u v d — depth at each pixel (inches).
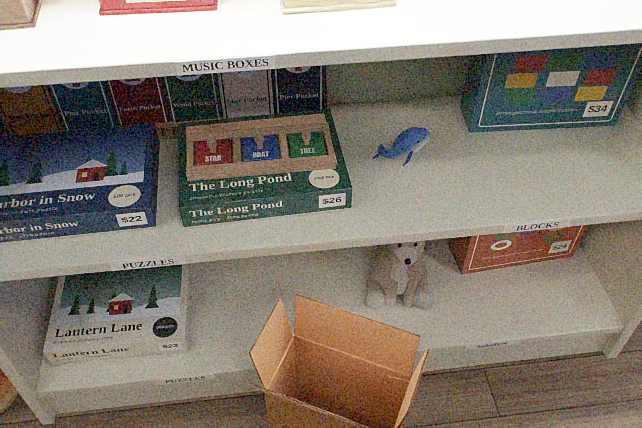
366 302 50.62
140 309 47.65
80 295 48.52
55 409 48.42
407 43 27.81
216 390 49.46
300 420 35.81
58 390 45.31
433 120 44.80
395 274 48.13
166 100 41.22
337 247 37.46
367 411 40.66
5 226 35.45
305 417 35.26
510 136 43.59
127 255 36.16
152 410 49.22
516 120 43.32
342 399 40.85
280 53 27.31
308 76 41.22
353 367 37.38
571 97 42.20
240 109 42.45
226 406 49.47
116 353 46.39
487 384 50.82
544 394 50.23
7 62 26.68
